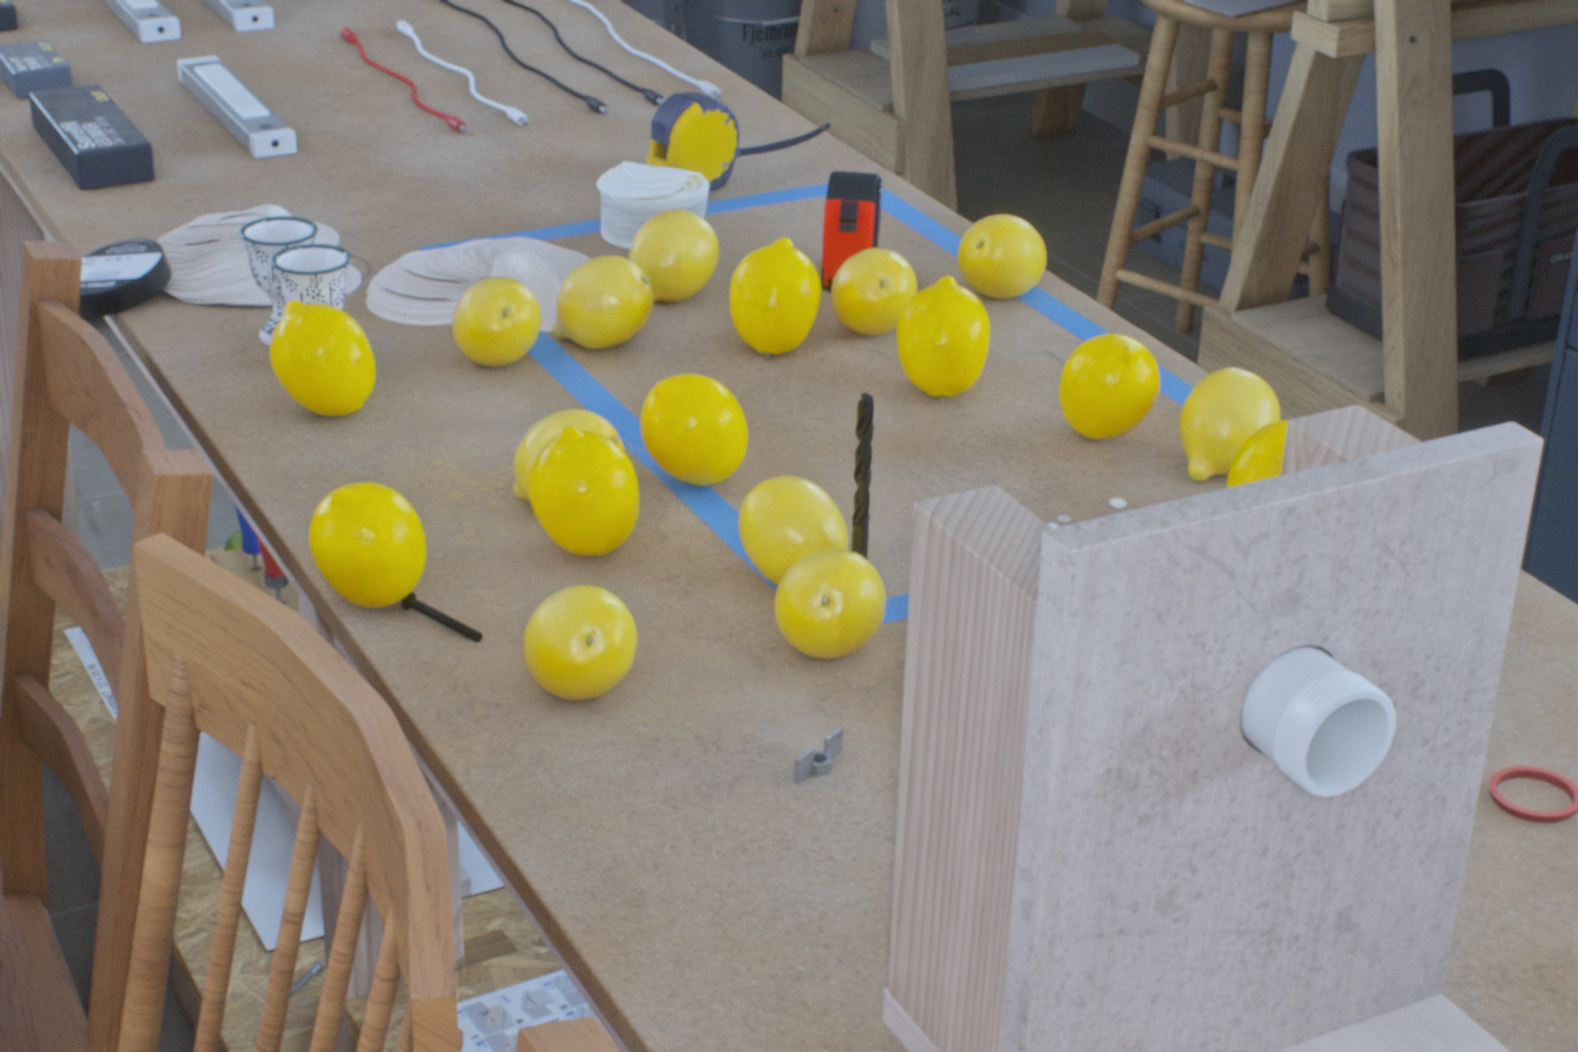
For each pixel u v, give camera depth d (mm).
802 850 1221
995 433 1643
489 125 2163
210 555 2910
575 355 1737
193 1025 2323
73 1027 1717
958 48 4410
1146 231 3768
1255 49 3478
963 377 1663
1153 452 1624
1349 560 958
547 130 2155
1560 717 1347
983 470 1594
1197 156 3594
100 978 1521
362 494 1381
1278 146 3289
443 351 1738
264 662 1275
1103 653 917
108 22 2402
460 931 1741
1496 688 1032
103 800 1641
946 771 1005
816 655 1364
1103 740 937
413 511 1398
